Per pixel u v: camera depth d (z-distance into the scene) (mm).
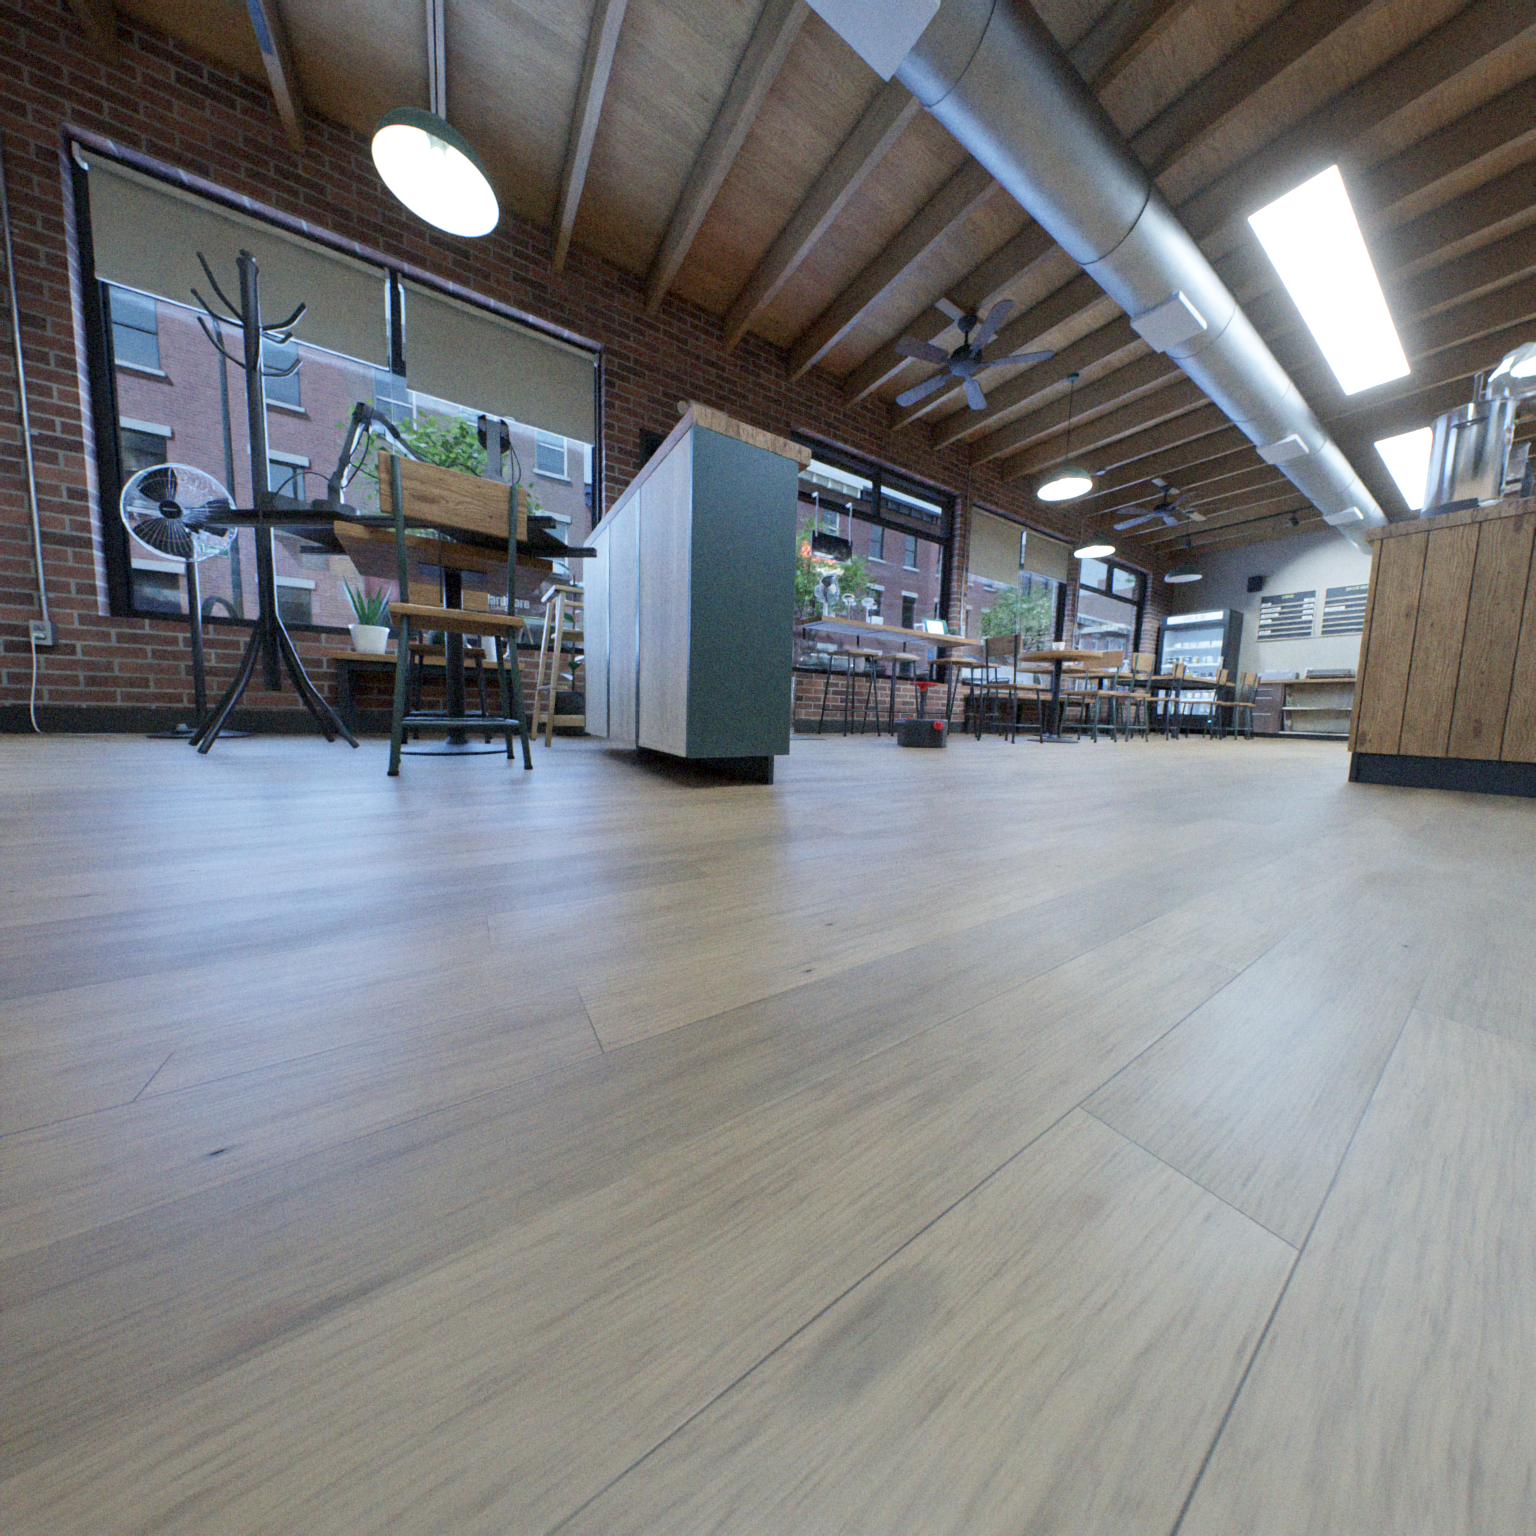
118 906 467
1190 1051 306
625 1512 125
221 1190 203
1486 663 1585
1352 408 4314
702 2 2101
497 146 2669
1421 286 3262
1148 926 490
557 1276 176
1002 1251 188
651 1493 128
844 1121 246
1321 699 7195
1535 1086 284
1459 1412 148
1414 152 2539
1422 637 1689
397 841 706
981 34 1731
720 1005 339
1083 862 702
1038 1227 198
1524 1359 161
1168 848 793
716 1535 122
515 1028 309
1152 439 5044
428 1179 210
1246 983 388
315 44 2273
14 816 781
